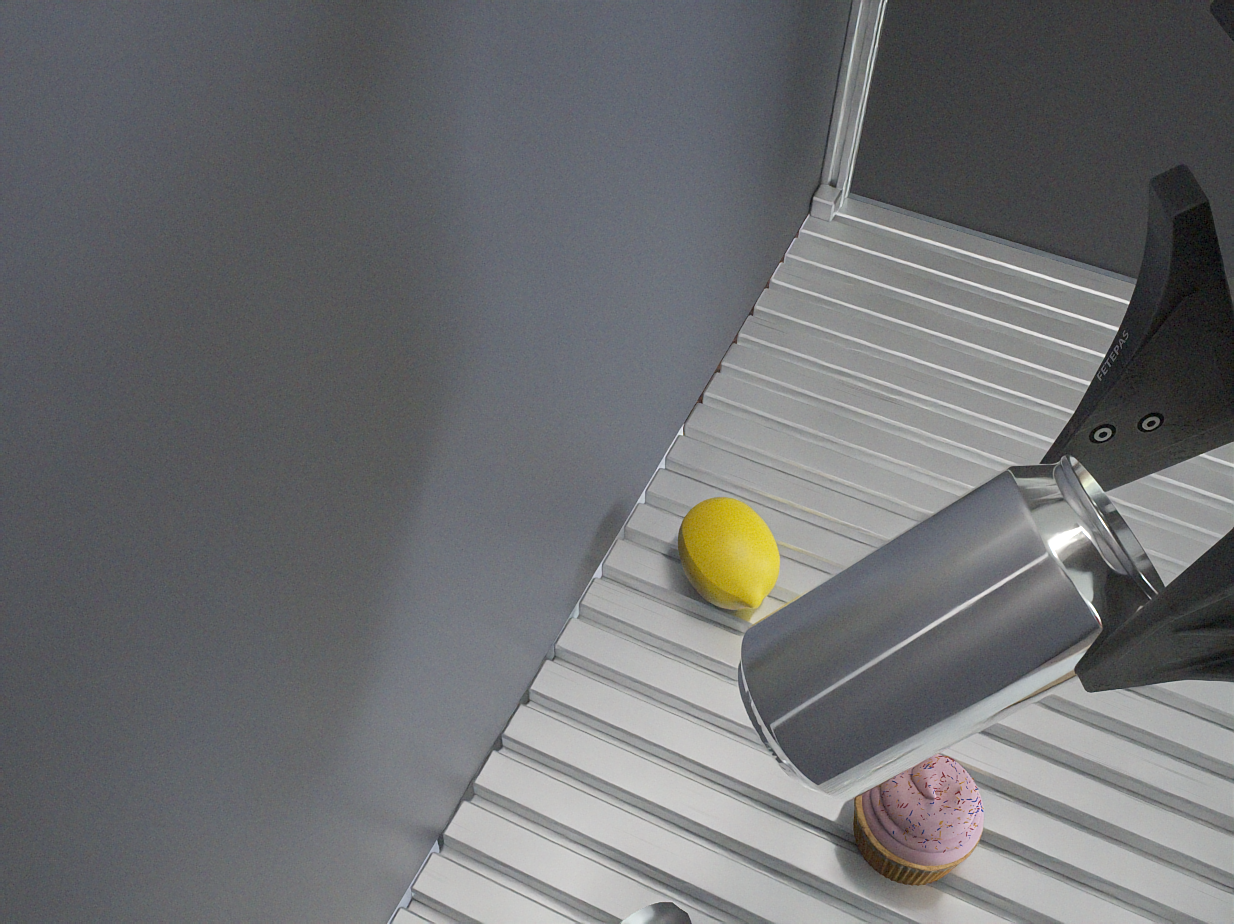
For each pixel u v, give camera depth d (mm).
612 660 683
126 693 320
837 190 917
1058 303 871
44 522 269
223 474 326
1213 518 753
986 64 822
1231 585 315
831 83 843
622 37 473
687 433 799
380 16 319
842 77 852
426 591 487
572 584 682
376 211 351
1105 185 846
